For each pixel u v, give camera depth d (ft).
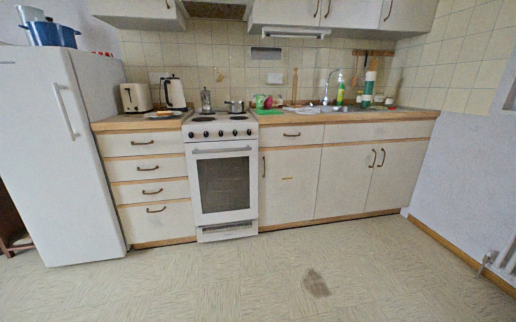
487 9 3.954
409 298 3.800
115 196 4.139
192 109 5.370
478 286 4.019
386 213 6.156
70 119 3.403
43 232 3.980
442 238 5.014
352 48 5.872
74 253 4.262
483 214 4.188
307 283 4.093
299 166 4.739
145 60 4.995
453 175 4.713
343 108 5.946
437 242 5.130
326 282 4.112
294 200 5.054
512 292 3.793
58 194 3.785
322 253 4.813
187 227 4.725
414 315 3.522
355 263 4.543
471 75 4.266
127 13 3.789
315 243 5.114
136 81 5.113
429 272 4.320
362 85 6.150
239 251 4.880
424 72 5.268
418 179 5.595
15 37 4.392
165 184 4.257
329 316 3.513
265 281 4.138
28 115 3.270
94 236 4.217
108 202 4.050
